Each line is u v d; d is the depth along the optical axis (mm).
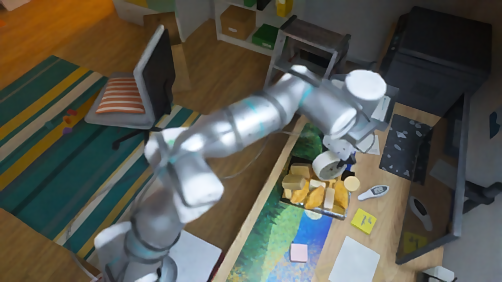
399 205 1171
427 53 1317
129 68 2742
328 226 1116
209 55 2869
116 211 1892
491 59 1303
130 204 1922
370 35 2557
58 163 2106
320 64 2625
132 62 2794
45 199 1938
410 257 839
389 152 1324
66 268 1690
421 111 1477
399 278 1009
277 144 2233
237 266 1027
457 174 756
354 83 694
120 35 3052
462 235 1032
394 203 1176
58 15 3266
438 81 1377
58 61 2780
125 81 1907
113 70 2723
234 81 2649
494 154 1047
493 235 874
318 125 708
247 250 1060
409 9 2254
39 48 2908
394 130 1401
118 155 2152
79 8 3356
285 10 2408
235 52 2901
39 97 2495
